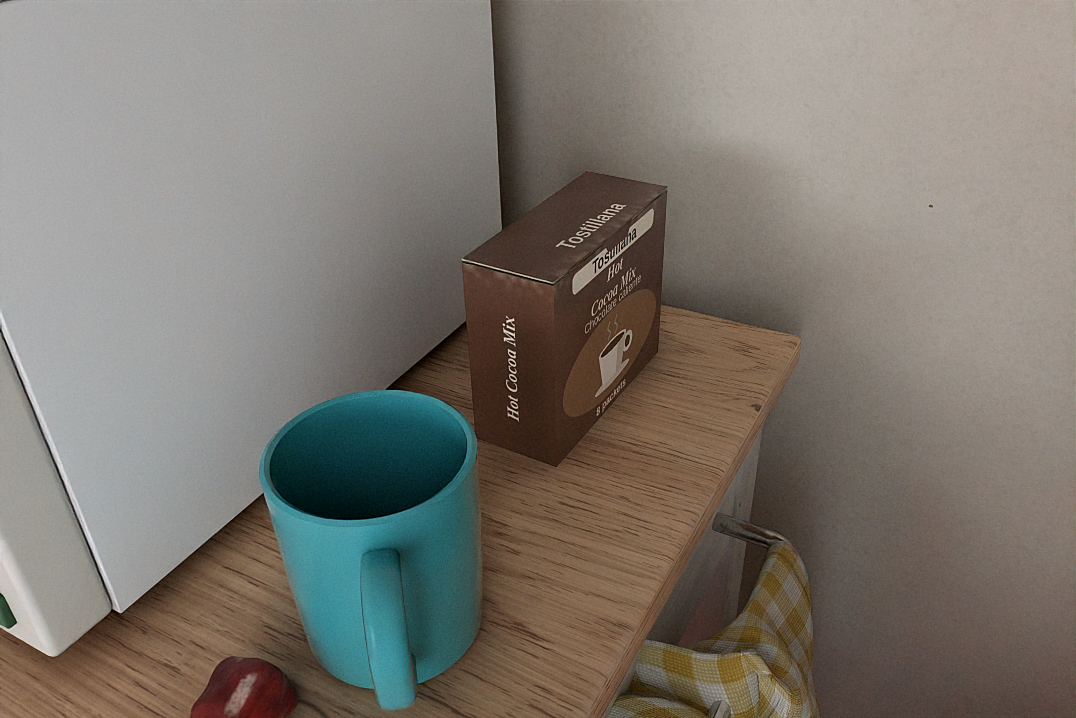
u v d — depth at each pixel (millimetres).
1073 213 513
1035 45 482
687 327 596
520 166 682
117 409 358
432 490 396
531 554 426
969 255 553
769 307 638
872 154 551
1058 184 509
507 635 387
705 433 500
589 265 448
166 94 342
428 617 344
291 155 408
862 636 747
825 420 661
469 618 367
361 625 337
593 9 592
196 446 401
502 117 668
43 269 315
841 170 565
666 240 652
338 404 371
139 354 361
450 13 488
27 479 331
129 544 381
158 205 351
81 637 392
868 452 657
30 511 335
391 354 519
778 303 633
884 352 612
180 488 399
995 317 564
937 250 561
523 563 422
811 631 526
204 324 387
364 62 436
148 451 377
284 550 335
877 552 697
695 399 528
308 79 406
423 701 360
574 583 410
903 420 630
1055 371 562
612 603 400
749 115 576
